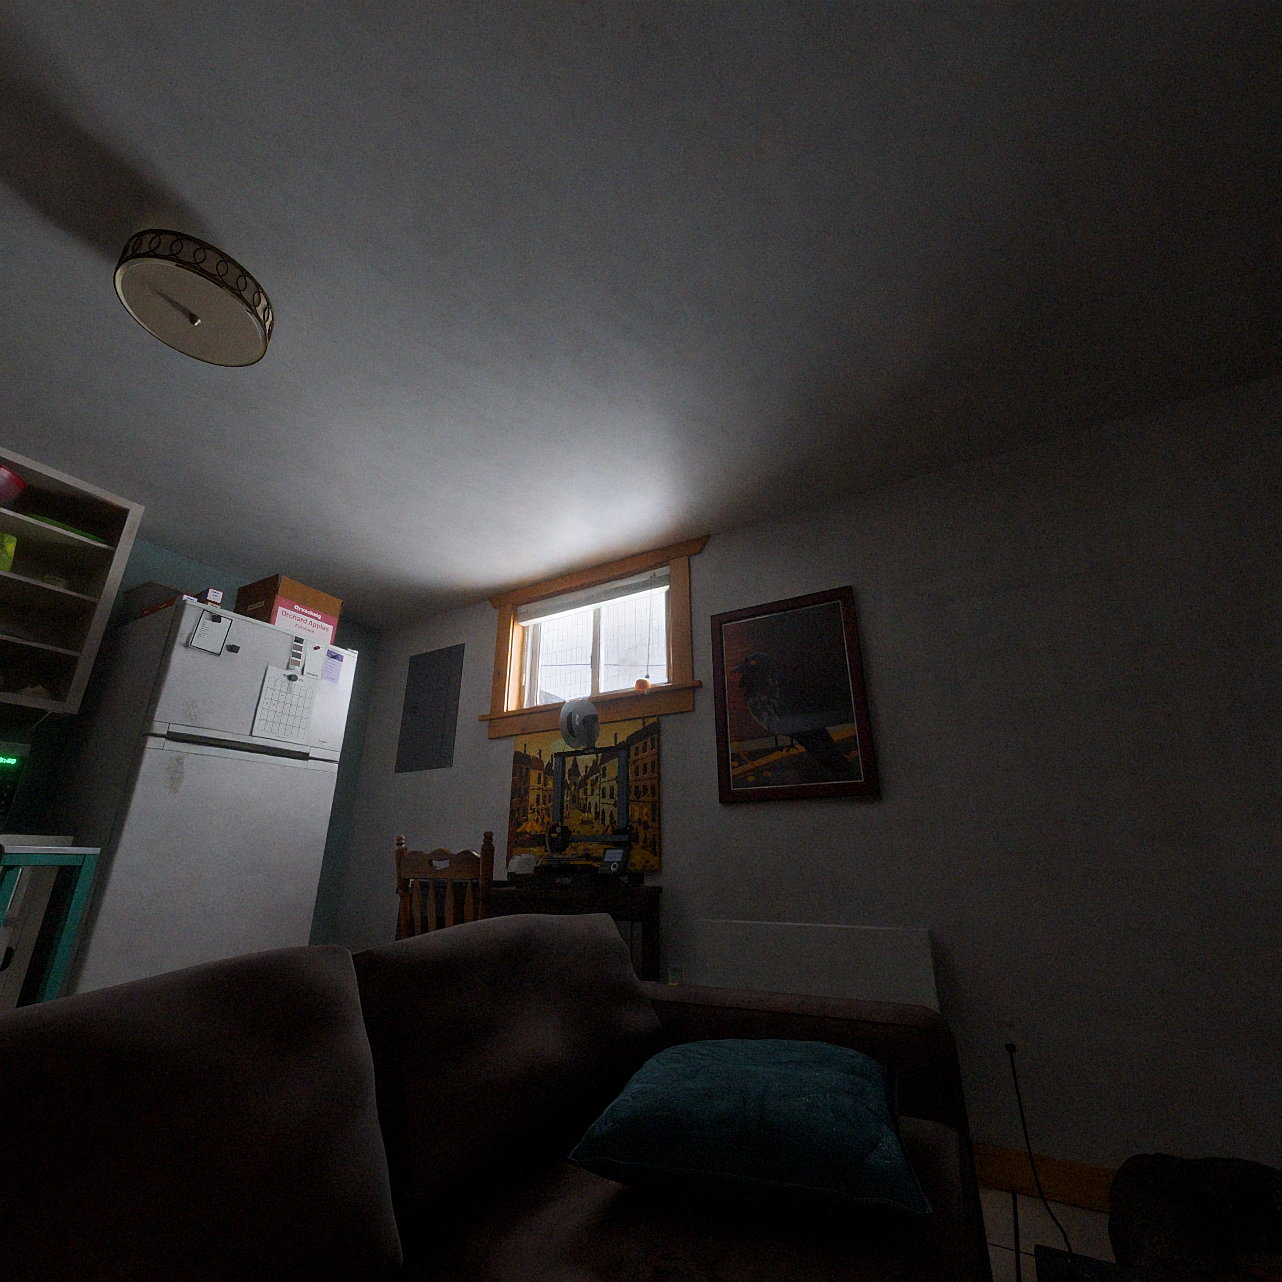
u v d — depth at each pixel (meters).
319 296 1.525
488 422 1.962
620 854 1.958
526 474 2.225
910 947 1.747
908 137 1.196
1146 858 1.612
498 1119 0.763
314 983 0.634
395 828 3.117
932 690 2.005
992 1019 1.671
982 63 1.086
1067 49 1.068
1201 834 1.572
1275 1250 1.192
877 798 1.993
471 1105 0.748
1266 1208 1.225
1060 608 1.887
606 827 2.459
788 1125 0.708
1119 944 1.589
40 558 2.345
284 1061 0.556
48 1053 0.435
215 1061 0.518
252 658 2.275
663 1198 0.764
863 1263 0.629
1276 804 1.518
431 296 1.526
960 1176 0.837
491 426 1.980
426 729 3.204
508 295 1.525
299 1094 0.539
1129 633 1.778
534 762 2.751
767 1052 0.939
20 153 1.217
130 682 2.150
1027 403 1.891
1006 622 1.953
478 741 3.000
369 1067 0.617
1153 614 1.762
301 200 1.305
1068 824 1.718
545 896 1.915
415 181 1.269
